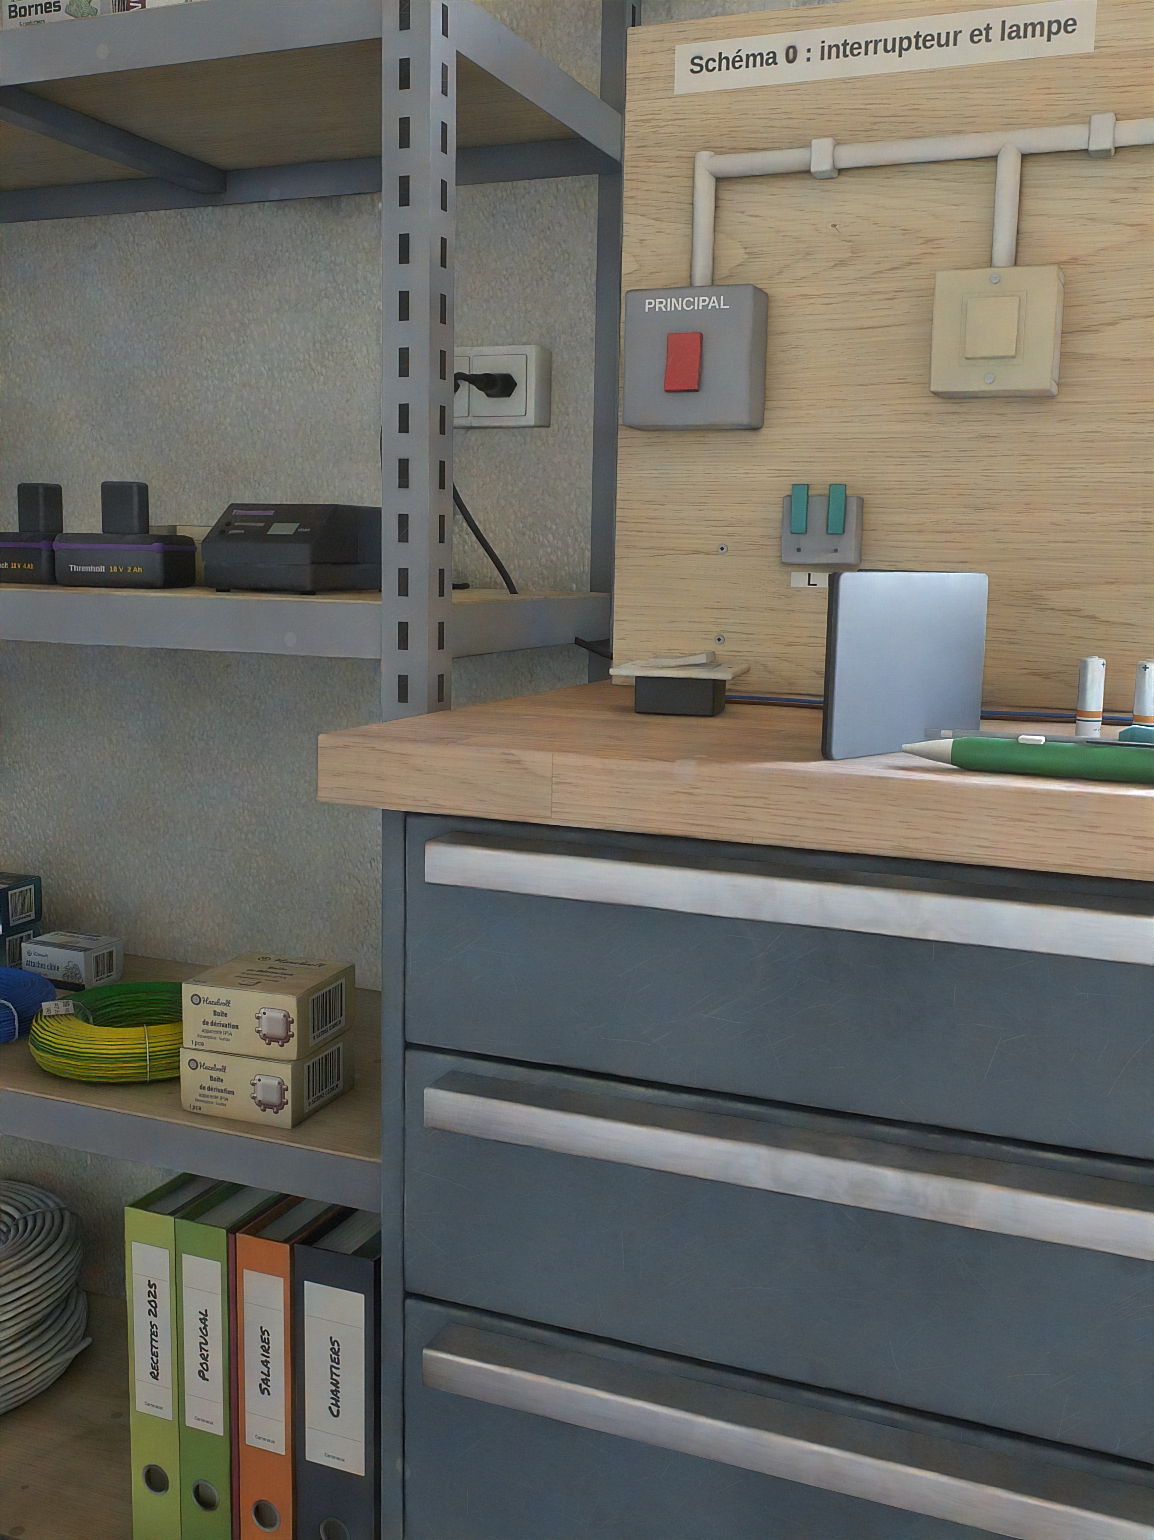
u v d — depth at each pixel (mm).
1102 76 1022
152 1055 1291
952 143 1046
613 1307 874
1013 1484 768
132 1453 1339
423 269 1036
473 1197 901
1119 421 1046
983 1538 805
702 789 774
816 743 862
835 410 1120
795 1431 811
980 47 1049
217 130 1388
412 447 1057
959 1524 809
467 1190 902
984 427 1081
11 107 1262
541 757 807
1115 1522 743
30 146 1457
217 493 1614
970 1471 779
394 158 1033
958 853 728
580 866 808
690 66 1128
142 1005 1422
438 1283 918
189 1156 1219
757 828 765
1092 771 734
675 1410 830
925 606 829
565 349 1441
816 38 1091
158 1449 1326
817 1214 818
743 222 1128
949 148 1048
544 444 1462
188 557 1317
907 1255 801
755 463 1149
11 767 1773
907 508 1109
